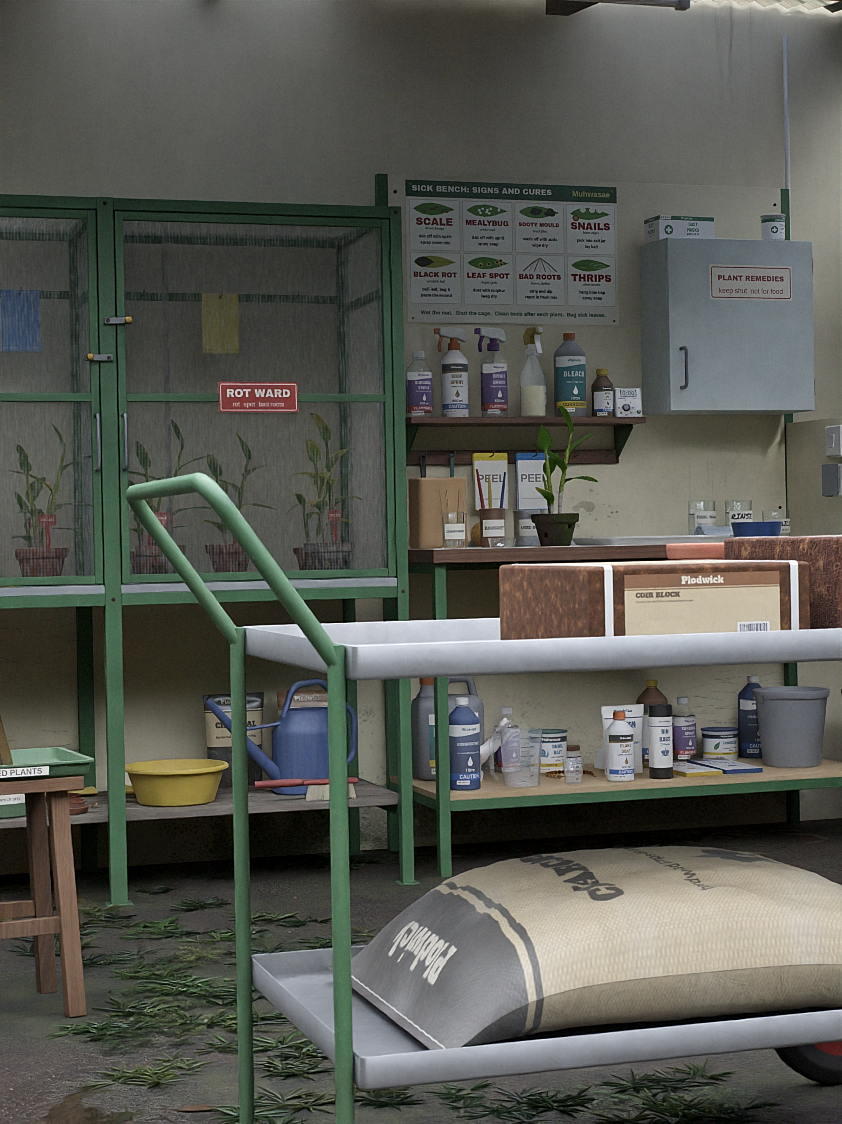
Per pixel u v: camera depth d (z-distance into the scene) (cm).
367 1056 240.8
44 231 524.5
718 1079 318.3
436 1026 242.9
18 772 363.7
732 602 243.0
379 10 560.0
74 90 534.9
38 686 532.9
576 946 243.8
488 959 244.8
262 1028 358.2
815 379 601.4
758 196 589.5
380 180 555.0
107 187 537.6
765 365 568.7
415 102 563.3
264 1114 302.3
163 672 542.9
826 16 601.8
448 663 229.3
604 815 581.8
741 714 584.2
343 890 227.7
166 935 440.2
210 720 534.6
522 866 272.2
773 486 591.5
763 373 568.6
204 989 387.7
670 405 560.1
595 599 237.0
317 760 516.1
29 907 387.3
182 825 544.7
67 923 369.0
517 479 564.7
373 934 441.0
